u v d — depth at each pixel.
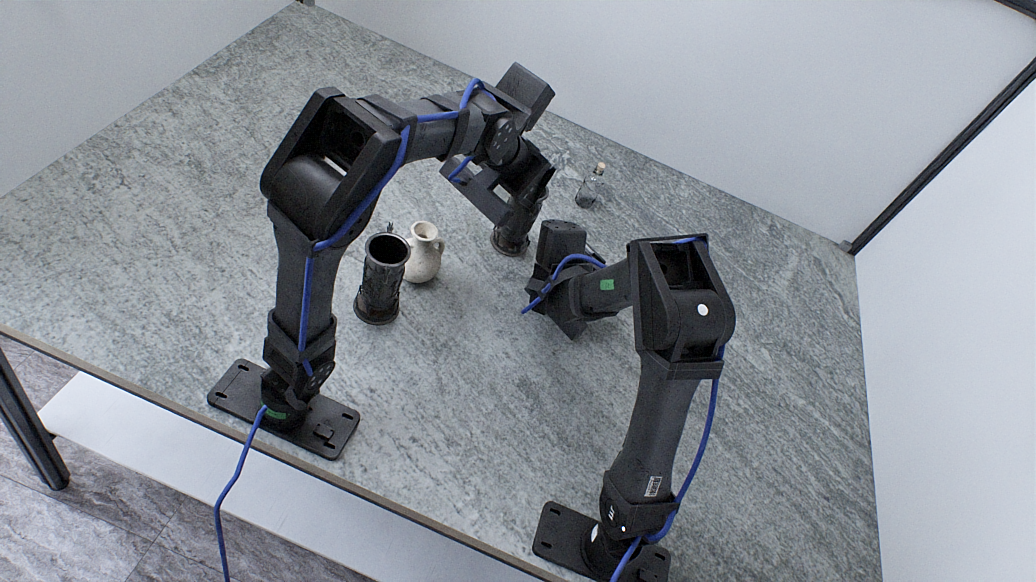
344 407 0.879
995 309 0.986
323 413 0.865
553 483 0.909
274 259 1.013
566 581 0.833
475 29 1.418
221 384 0.849
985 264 1.052
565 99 1.466
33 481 1.354
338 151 0.607
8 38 0.843
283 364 0.762
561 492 0.904
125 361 0.842
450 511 0.842
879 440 1.115
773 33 1.238
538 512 0.876
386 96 1.358
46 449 1.249
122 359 0.843
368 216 0.615
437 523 0.834
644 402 0.713
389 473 0.850
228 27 1.287
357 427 0.878
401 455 0.871
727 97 1.349
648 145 1.480
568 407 0.998
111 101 1.069
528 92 0.811
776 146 1.389
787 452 1.067
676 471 0.981
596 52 1.370
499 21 1.389
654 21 1.290
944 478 0.936
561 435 0.962
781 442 1.077
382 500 0.838
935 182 1.301
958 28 1.140
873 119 1.289
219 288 0.951
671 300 0.652
